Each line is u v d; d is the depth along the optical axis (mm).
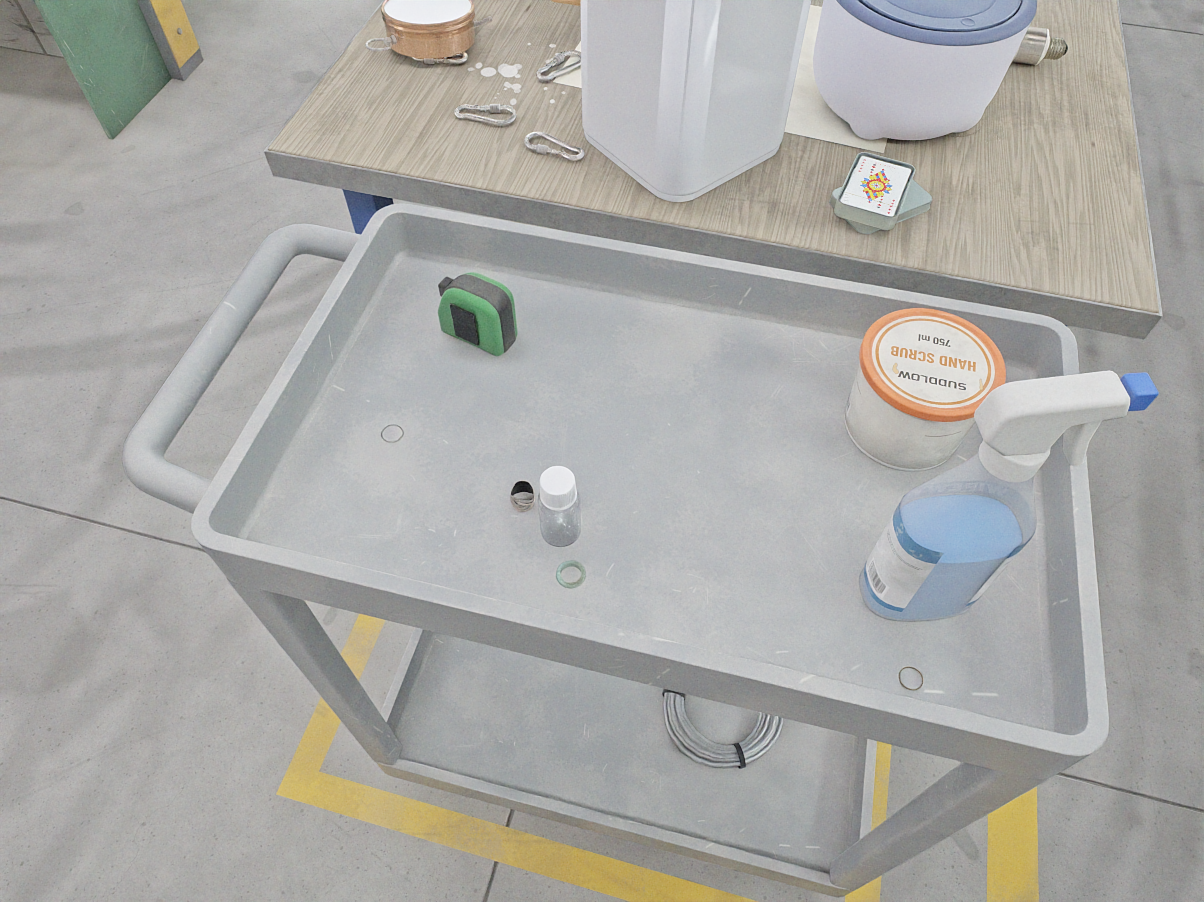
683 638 685
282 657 1488
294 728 1419
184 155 2273
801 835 1198
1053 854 1315
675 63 825
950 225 942
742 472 776
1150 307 873
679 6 779
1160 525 1646
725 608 700
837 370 844
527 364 847
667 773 1244
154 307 1959
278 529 740
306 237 880
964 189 976
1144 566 1596
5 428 1764
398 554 727
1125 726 1427
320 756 1394
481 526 743
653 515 750
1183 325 1941
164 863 1303
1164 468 1720
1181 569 1592
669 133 889
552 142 1019
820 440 796
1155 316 871
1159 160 2278
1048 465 762
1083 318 896
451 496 760
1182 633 1521
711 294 878
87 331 1917
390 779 1374
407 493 761
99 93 2230
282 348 1891
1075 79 1101
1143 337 895
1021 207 959
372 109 1058
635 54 860
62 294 1981
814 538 737
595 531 740
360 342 862
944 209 957
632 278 887
